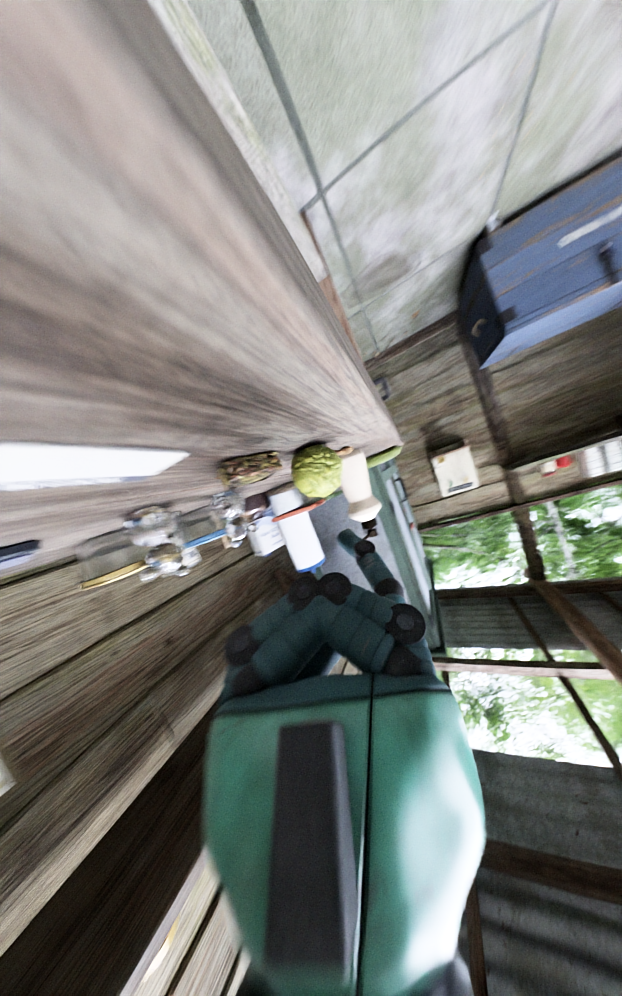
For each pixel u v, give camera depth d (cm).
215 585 67.9
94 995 18.4
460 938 57.0
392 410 190.0
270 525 75.9
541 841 70.1
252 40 36.8
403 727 6.0
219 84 30.0
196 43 26.0
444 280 122.7
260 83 42.3
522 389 154.4
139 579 51.6
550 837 70.5
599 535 1607.6
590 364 138.0
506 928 56.3
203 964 37.6
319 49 40.1
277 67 41.0
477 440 171.8
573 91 56.1
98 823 34.6
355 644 8.4
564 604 143.9
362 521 42.9
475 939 54.7
